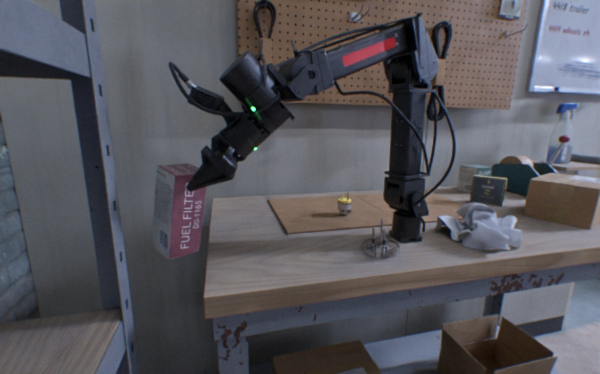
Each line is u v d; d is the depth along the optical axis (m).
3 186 0.854
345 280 0.509
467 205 0.737
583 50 1.319
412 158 0.615
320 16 0.967
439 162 1.268
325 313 0.525
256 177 1.081
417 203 0.614
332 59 0.483
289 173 1.109
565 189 0.792
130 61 0.906
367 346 1.279
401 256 0.598
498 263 0.593
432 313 1.442
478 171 1.108
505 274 0.605
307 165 1.120
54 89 0.873
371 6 1.002
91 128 0.400
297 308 0.509
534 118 1.347
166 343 1.128
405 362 1.197
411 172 0.622
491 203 0.977
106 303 0.453
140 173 0.980
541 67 1.281
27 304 0.936
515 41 1.173
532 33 1.249
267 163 1.080
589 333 1.702
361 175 1.187
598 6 1.289
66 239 0.965
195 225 0.517
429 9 1.056
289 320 0.510
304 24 0.960
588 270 0.685
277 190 1.111
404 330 1.419
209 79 0.972
